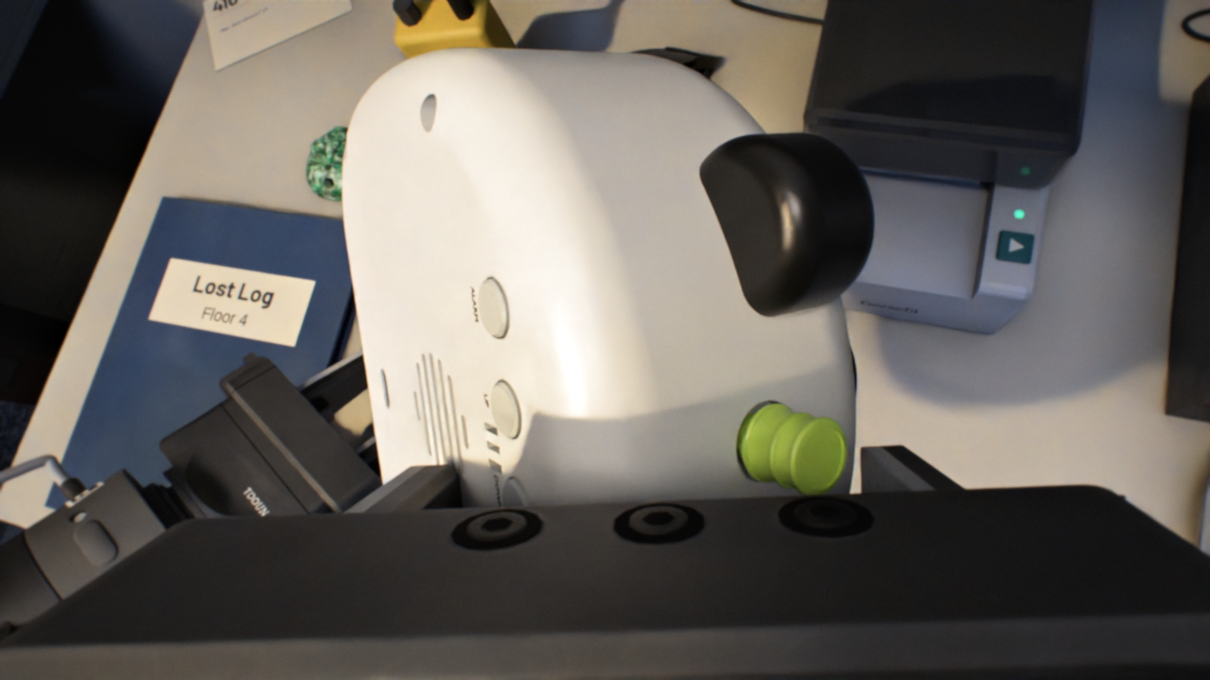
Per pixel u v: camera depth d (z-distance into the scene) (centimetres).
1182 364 39.4
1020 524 6.2
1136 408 41.1
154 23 90.5
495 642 5.1
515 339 10.9
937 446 42.7
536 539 6.5
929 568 5.6
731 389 10.9
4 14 76.9
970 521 6.3
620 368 10.0
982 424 42.5
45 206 153.1
